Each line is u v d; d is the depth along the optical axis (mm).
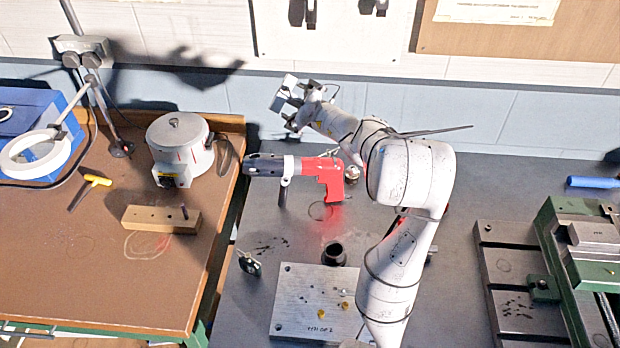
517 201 1310
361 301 653
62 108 1316
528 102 1289
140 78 1363
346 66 1257
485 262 1111
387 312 631
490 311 1052
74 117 1377
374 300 629
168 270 1106
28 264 1119
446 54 1179
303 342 1017
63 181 1311
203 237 1176
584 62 1175
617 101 1256
